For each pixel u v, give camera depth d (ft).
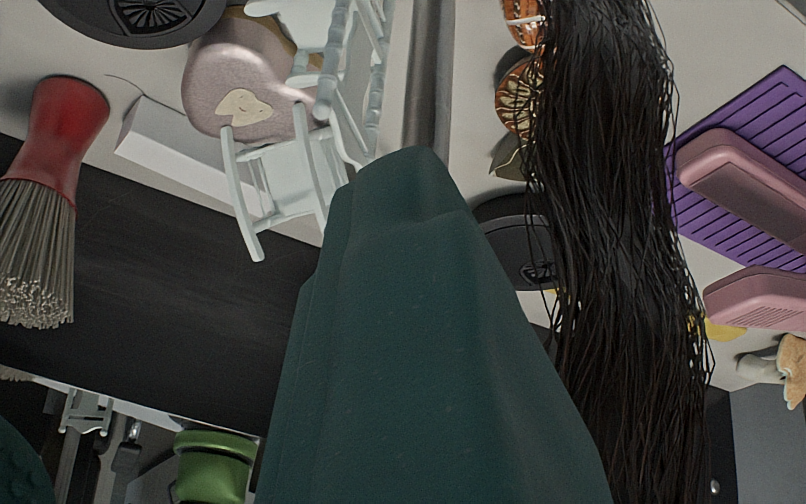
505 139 1.358
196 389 1.485
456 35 1.164
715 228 1.543
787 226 1.382
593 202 0.392
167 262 1.560
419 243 0.190
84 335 1.407
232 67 1.110
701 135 1.274
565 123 0.423
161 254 1.560
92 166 1.552
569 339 0.341
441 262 0.176
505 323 0.170
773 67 1.143
